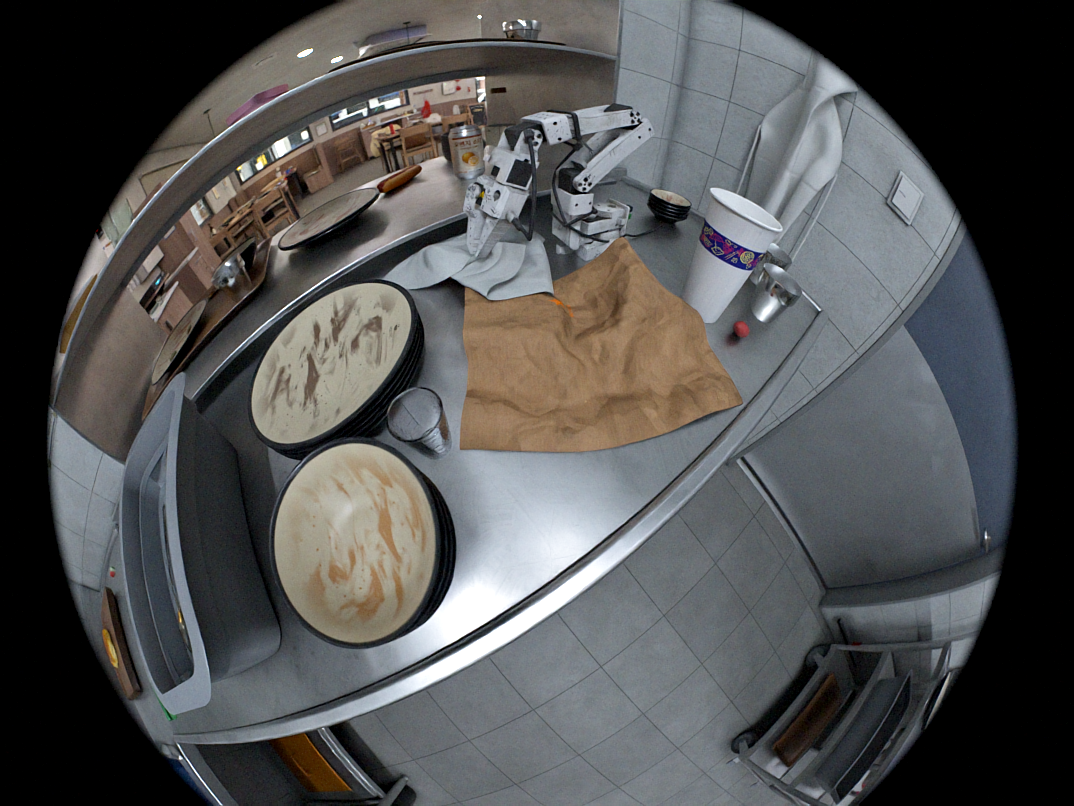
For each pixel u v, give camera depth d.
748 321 0.344
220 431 0.282
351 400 0.244
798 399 0.686
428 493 0.161
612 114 0.175
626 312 0.270
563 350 0.274
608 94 0.267
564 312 0.300
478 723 0.770
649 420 0.271
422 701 0.798
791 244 0.441
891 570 0.483
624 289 0.278
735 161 0.396
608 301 0.297
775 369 0.310
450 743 0.723
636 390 0.288
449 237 0.419
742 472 1.140
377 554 0.188
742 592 0.938
